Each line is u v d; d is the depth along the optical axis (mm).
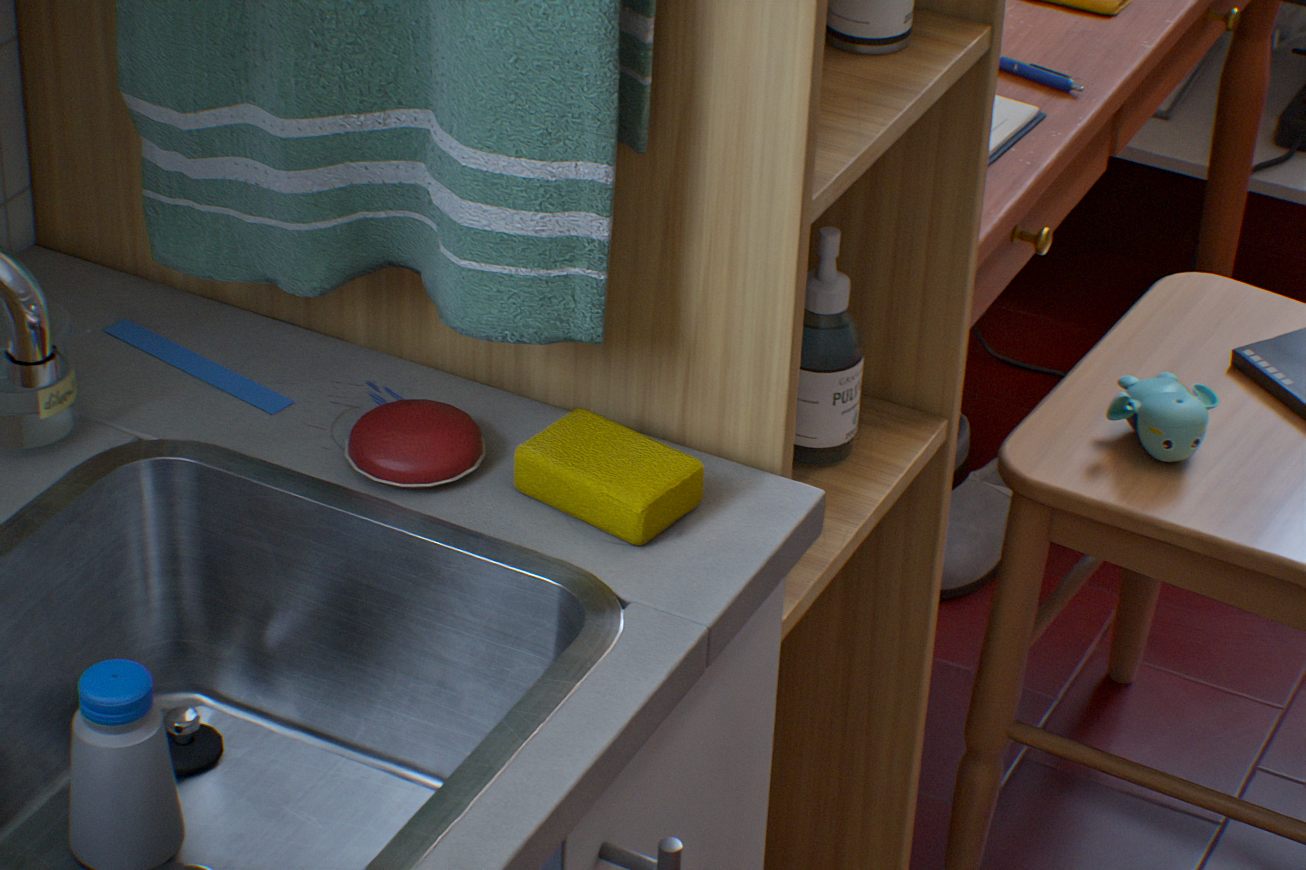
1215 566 2304
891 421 1866
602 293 1513
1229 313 2562
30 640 1535
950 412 1869
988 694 2462
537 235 1496
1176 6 2414
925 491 1908
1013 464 2341
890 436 1851
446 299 1537
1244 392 2449
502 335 1521
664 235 1556
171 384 1646
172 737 1609
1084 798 2705
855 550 1960
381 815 1572
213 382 1648
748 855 1695
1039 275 3551
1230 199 2932
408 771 1601
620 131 1515
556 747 1382
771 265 1533
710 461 1599
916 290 1836
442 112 1494
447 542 1521
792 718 2060
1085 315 3471
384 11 1499
